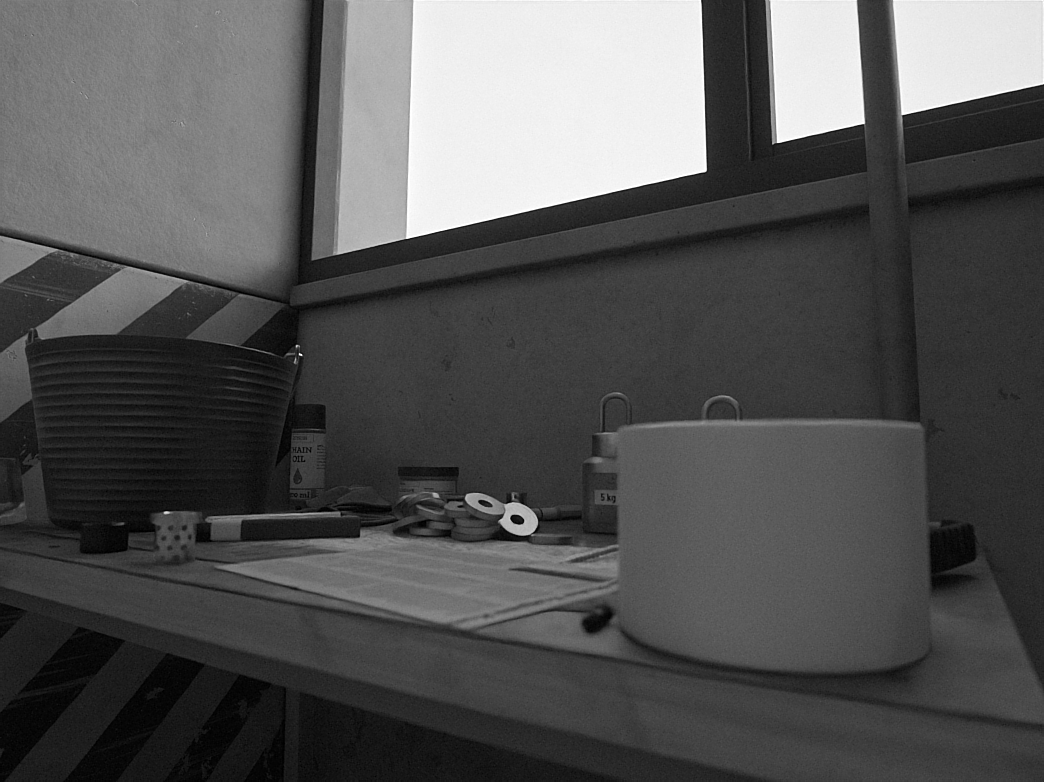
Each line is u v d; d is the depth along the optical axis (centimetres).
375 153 181.1
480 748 120.7
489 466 125.0
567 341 118.5
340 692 44.8
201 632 46.9
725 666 28.8
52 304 112.3
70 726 111.1
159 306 128.3
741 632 28.4
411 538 76.0
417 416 135.3
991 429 84.4
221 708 134.9
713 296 105.2
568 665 31.7
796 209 96.2
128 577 52.5
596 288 116.3
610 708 30.4
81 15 117.8
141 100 126.8
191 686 129.8
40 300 110.8
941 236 89.2
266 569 52.9
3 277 106.3
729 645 28.6
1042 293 82.7
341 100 165.6
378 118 182.6
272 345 150.1
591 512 84.5
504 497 122.6
